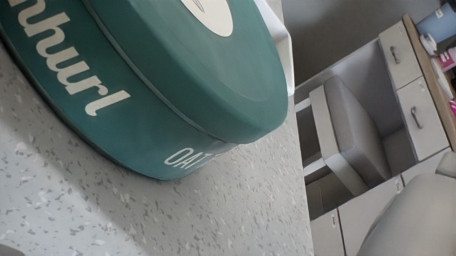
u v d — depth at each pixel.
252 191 0.360
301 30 3.700
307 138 3.328
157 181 0.288
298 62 3.794
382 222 0.163
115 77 0.243
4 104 0.233
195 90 0.244
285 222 0.375
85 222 0.245
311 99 2.940
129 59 0.240
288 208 0.388
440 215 0.162
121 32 0.235
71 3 0.237
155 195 0.282
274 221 0.364
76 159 0.250
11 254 0.167
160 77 0.241
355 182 2.744
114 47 0.239
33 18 0.242
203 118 0.253
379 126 3.299
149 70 0.239
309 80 3.177
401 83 2.750
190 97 0.246
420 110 2.586
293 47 3.749
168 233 0.275
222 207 0.324
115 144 0.258
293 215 0.389
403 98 2.685
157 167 0.273
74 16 0.238
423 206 0.165
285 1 3.617
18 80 0.245
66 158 0.246
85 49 0.240
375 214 2.378
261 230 0.346
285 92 0.314
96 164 0.259
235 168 0.357
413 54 2.825
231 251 0.310
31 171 0.234
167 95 0.244
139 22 0.233
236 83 0.272
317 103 2.902
